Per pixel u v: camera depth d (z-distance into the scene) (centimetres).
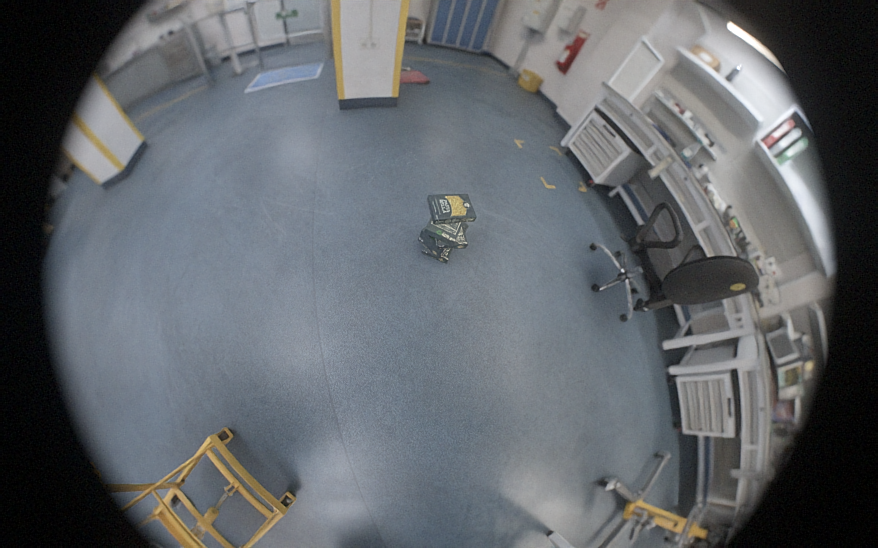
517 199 132.1
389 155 122.8
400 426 69.9
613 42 108.8
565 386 89.9
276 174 100.2
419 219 108.1
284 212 92.7
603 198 170.3
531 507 61.0
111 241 47.8
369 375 75.4
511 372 87.8
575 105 193.8
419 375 79.7
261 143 107.2
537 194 140.3
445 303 94.0
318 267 86.9
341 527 44.8
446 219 82.2
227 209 84.8
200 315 62.9
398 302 89.5
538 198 138.6
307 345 73.8
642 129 100.7
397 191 112.4
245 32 147.6
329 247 91.6
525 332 96.9
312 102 135.2
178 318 58.0
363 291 87.8
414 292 92.8
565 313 106.5
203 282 68.4
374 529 47.5
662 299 78.3
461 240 87.8
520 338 95.1
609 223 155.2
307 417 62.7
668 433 88.1
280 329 73.0
